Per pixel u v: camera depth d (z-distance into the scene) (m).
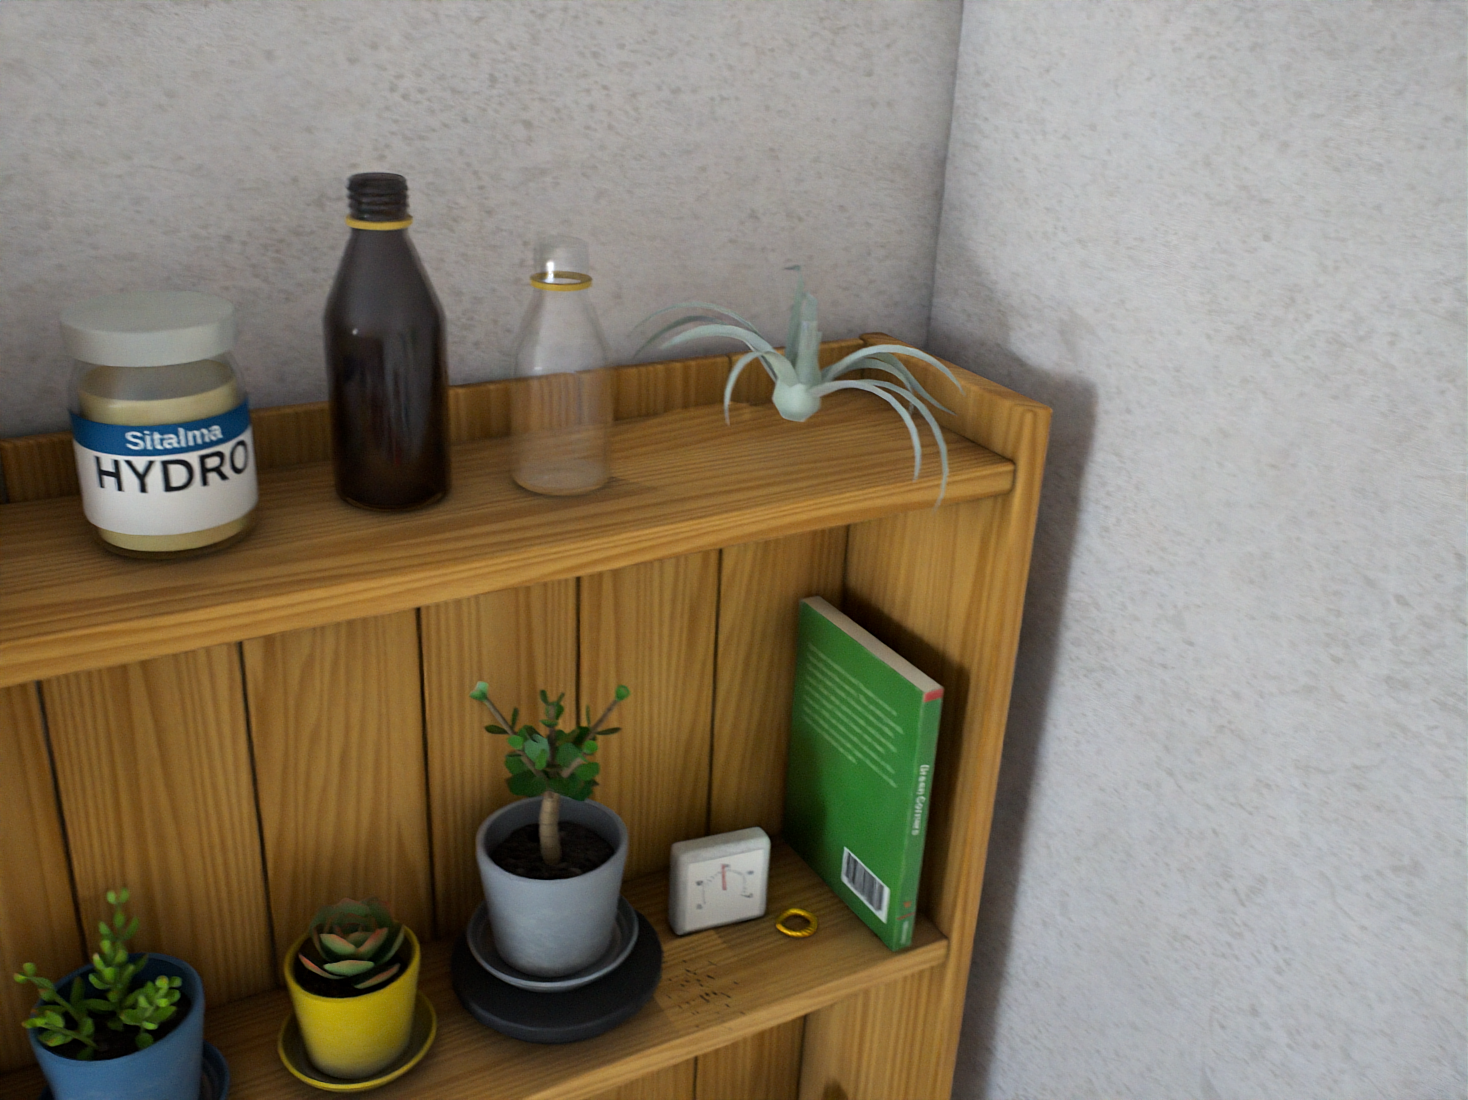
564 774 0.761
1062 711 0.851
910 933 0.874
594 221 0.759
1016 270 0.820
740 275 0.818
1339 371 0.644
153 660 0.706
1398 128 0.599
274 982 0.818
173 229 0.655
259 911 0.794
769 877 0.934
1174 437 0.737
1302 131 0.640
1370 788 0.668
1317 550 0.671
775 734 0.943
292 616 0.578
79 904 0.739
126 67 0.620
